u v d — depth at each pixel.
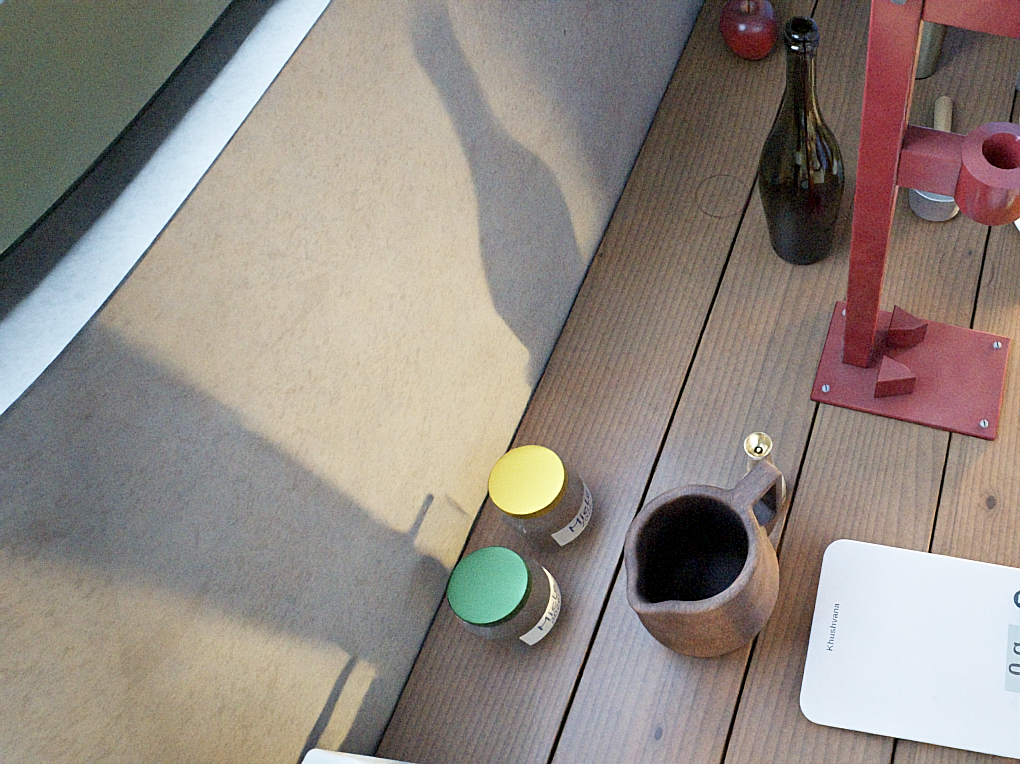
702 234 1.034
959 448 0.924
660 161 1.081
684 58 1.161
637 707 0.794
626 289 0.995
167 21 0.458
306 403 0.581
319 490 0.615
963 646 0.814
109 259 0.439
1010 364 0.973
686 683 0.805
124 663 0.489
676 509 0.729
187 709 0.541
